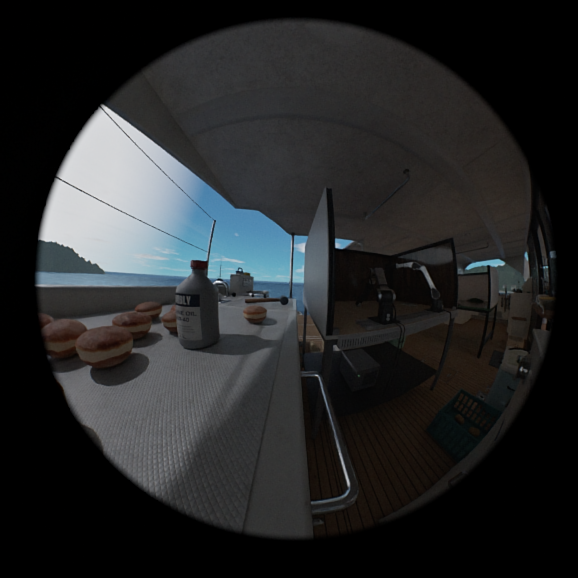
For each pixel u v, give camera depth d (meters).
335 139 0.435
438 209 0.713
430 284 0.574
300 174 0.758
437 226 0.992
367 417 0.483
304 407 0.654
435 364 0.758
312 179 0.806
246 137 0.411
